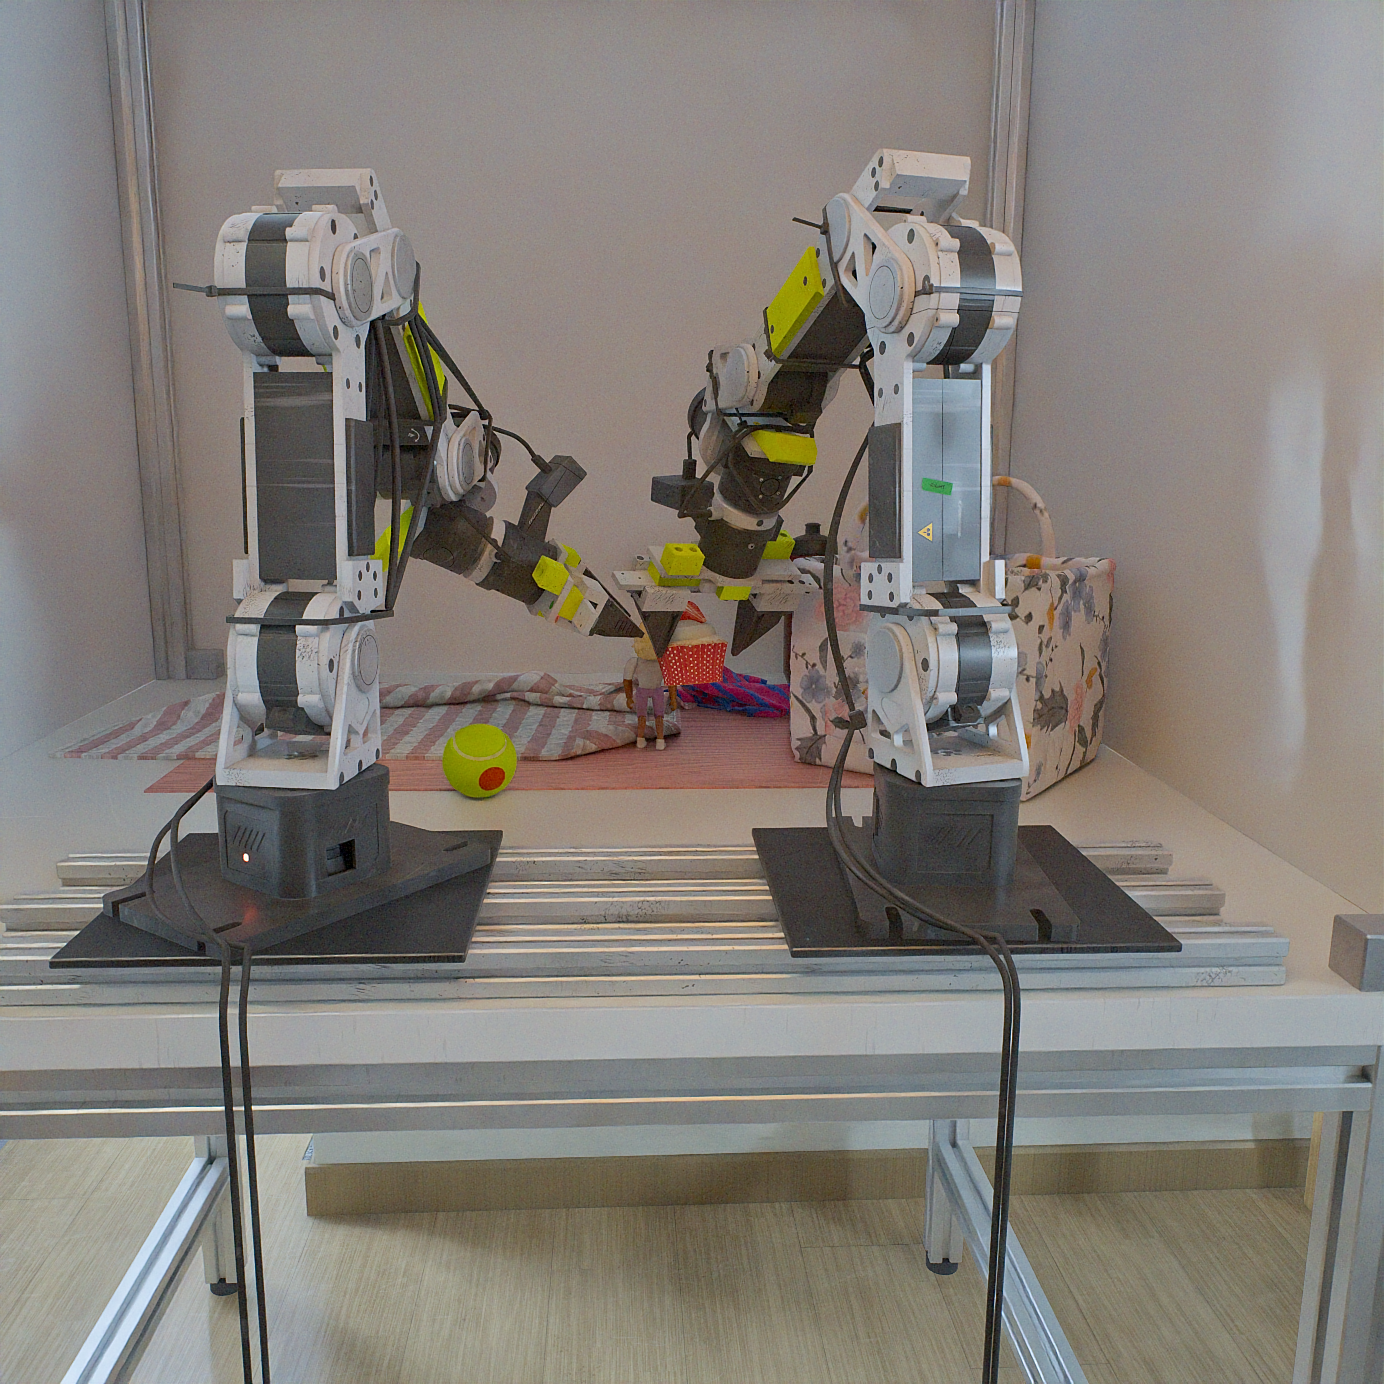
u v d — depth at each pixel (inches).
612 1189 80.74
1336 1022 29.43
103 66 59.55
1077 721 47.20
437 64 62.28
